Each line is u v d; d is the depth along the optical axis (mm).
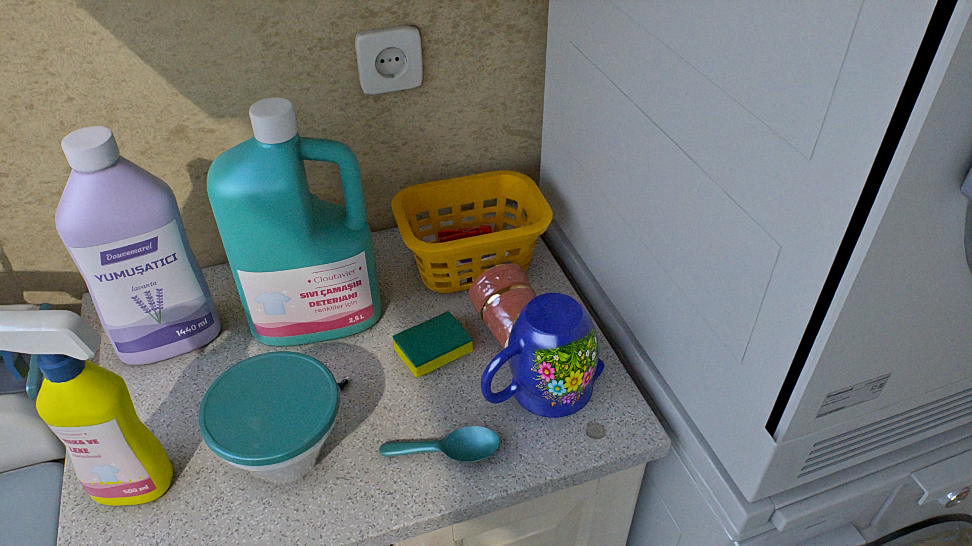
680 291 735
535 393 777
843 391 605
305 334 870
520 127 1032
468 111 986
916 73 411
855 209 481
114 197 721
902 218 473
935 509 924
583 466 756
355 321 880
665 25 650
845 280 505
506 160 1061
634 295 841
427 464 758
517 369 771
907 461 764
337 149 765
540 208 932
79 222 719
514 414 807
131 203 732
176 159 887
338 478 744
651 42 681
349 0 837
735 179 603
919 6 399
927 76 405
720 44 579
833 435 662
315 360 743
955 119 426
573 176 937
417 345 854
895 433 713
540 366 746
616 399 823
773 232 570
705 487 777
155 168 885
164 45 798
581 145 888
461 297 950
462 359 869
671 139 686
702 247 674
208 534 696
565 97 901
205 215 950
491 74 962
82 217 718
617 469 779
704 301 692
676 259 726
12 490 752
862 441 693
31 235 884
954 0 378
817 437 652
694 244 687
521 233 893
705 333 706
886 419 680
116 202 724
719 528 765
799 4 486
